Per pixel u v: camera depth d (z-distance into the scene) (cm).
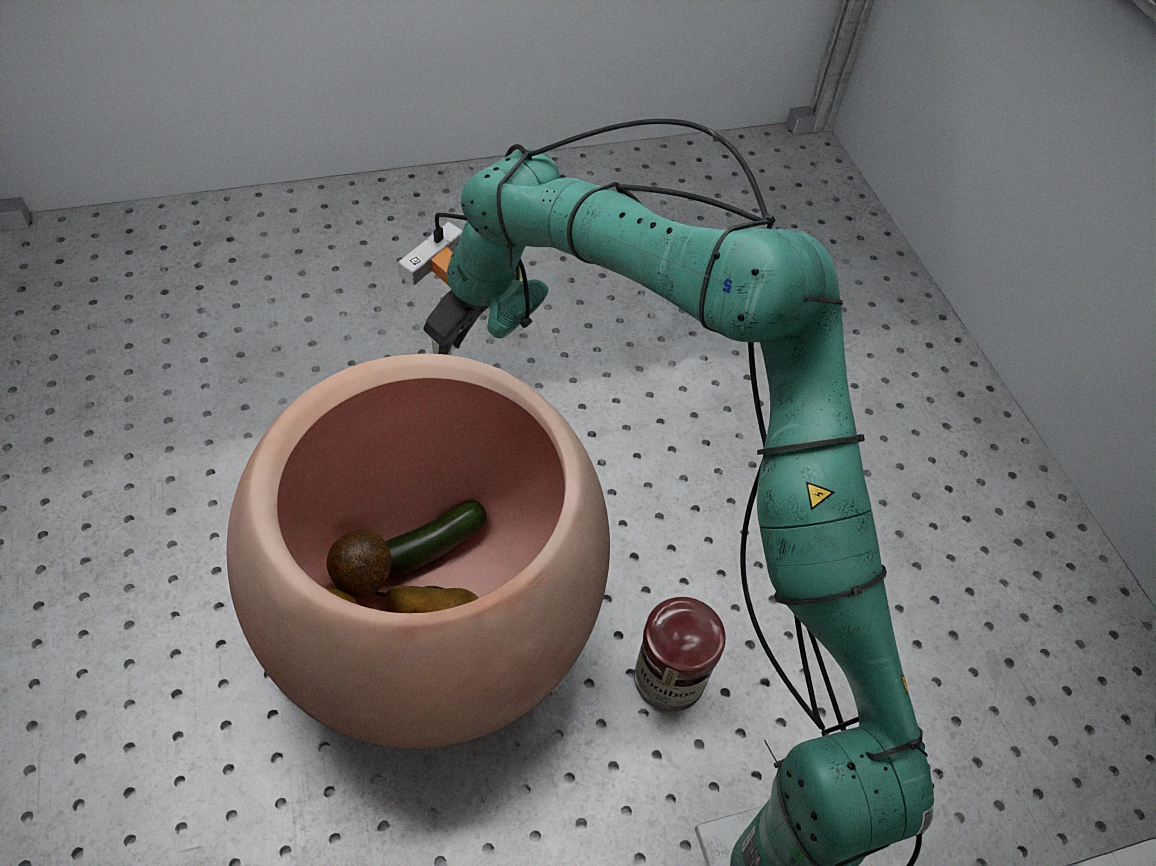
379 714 89.7
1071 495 136.0
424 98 159.5
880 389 145.6
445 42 152.5
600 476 132.7
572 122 171.3
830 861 77.2
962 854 105.7
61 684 110.4
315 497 115.9
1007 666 119.6
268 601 87.6
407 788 106.0
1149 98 113.1
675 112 175.7
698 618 107.3
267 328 144.8
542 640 90.7
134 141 151.5
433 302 150.3
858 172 177.0
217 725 108.8
